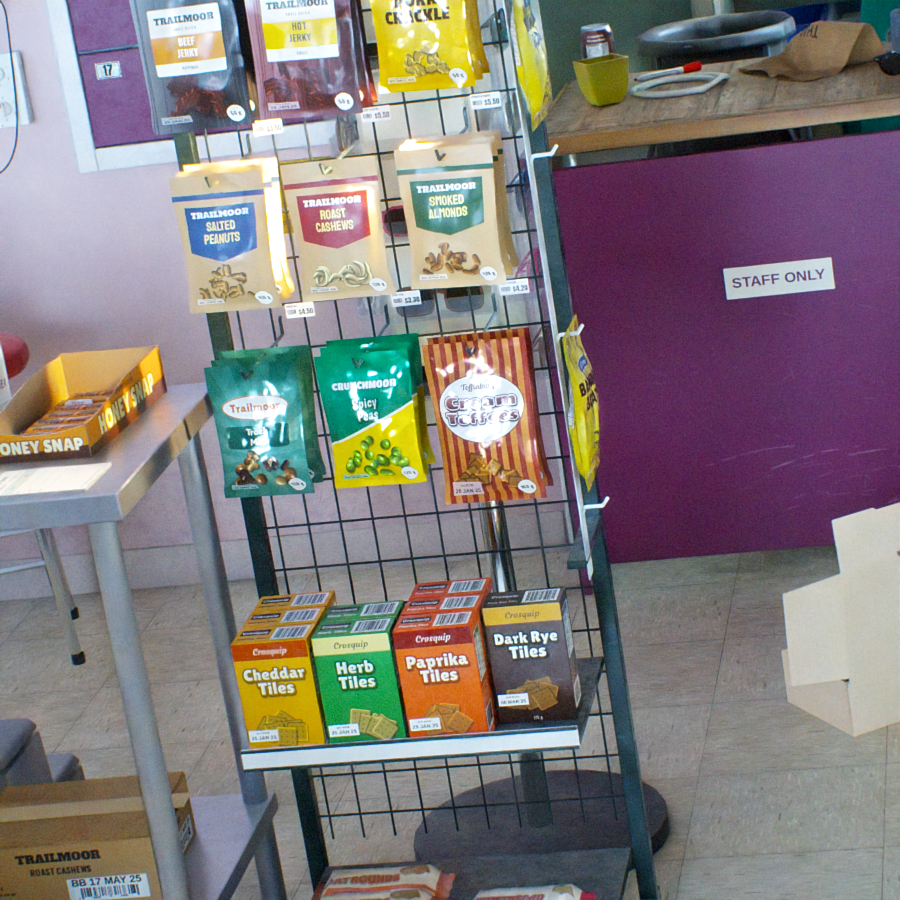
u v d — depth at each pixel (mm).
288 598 3682
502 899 3635
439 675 3501
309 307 3677
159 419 3658
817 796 4188
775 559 5258
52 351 5558
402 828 4306
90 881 3681
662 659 4840
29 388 3709
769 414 5054
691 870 4006
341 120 3857
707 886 3947
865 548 4320
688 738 4480
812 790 4211
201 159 5379
